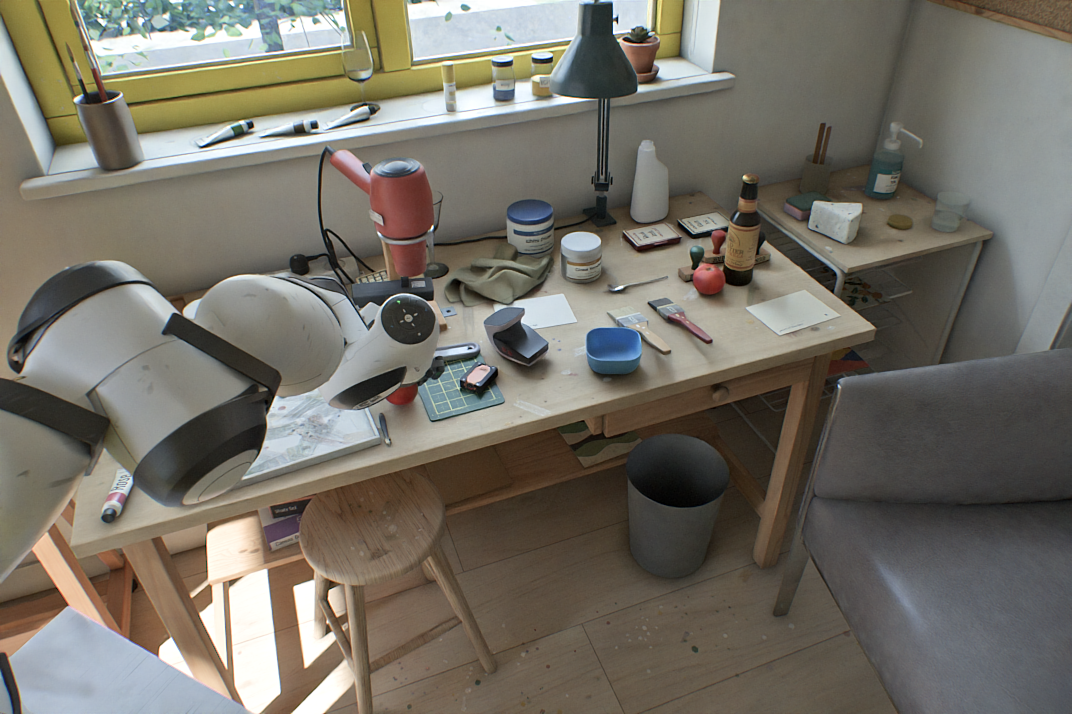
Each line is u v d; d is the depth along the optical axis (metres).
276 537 1.747
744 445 2.282
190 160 1.445
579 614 1.841
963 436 1.386
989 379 1.395
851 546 1.451
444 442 1.234
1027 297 1.756
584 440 2.010
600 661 1.743
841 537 1.475
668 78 1.751
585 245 1.574
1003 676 1.191
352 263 1.622
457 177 1.699
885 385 1.384
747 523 2.048
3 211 1.418
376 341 0.961
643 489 1.985
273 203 1.587
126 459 0.581
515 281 1.563
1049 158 1.629
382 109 1.637
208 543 1.779
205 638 1.381
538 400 1.310
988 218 1.805
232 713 0.922
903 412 1.382
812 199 1.855
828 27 1.815
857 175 2.030
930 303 2.034
